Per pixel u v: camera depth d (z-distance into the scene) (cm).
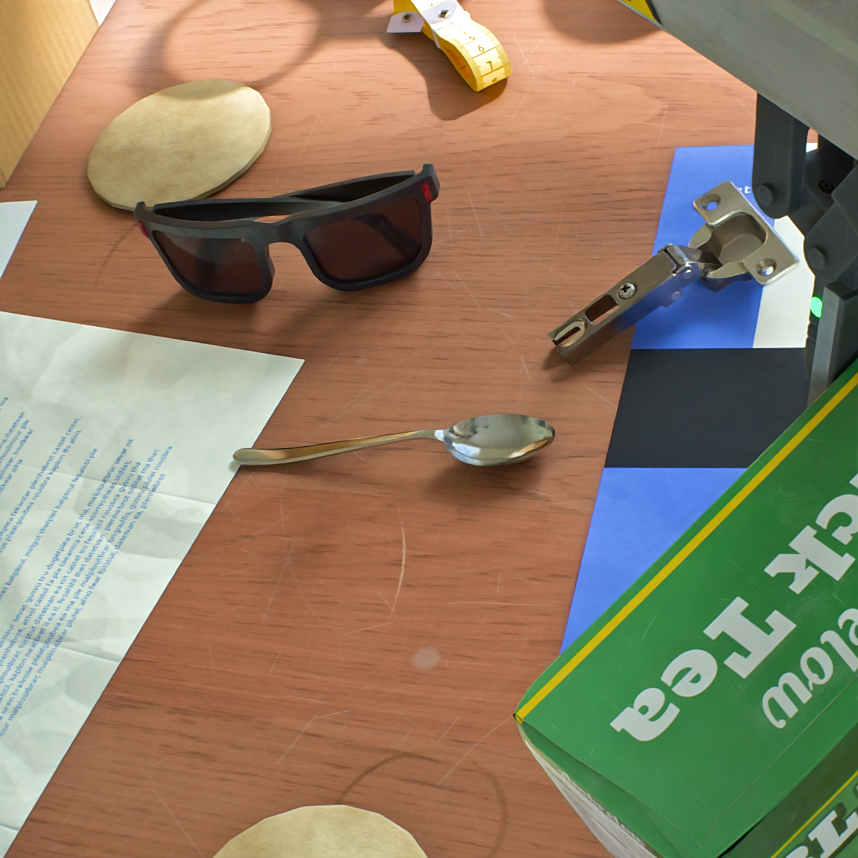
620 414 90.7
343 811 79.8
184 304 102.2
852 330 49.5
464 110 106.6
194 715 85.9
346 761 82.6
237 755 84.0
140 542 92.7
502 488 89.8
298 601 88.5
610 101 104.3
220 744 84.6
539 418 91.8
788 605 46.8
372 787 81.5
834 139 34.9
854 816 46.4
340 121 108.4
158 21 118.5
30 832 83.9
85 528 94.0
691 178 99.2
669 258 92.8
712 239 94.4
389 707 83.8
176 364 99.5
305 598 88.5
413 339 96.8
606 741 46.6
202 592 90.0
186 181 107.5
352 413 94.7
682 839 44.6
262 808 82.1
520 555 87.2
